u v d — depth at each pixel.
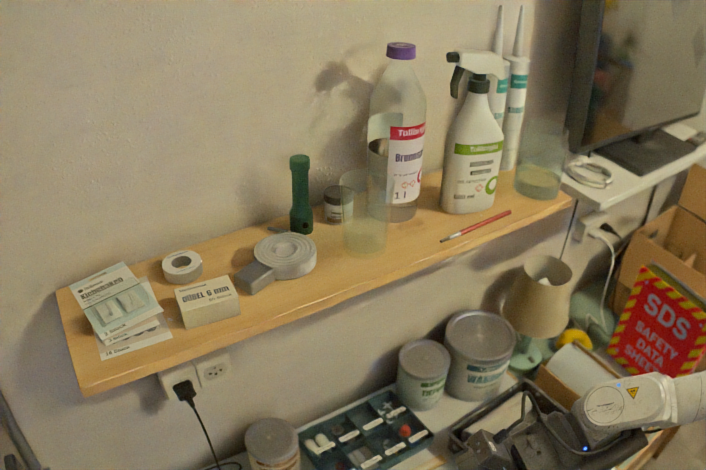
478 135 0.758
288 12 0.649
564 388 1.149
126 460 0.889
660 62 1.015
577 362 1.166
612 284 1.614
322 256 0.733
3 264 0.587
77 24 0.504
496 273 1.262
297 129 0.754
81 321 0.604
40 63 0.501
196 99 0.644
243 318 0.626
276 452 0.938
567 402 1.151
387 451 1.017
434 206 0.850
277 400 1.042
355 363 1.122
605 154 1.110
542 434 0.597
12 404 0.685
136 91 0.592
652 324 1.181
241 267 0.708
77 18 0.500
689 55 1.095
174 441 0.936
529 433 0.614
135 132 0.618
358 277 0.697
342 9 0.689
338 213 0.784
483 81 0.724
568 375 1.159
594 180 0.988
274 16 0.642
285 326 0.946
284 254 0.702
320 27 0.687
